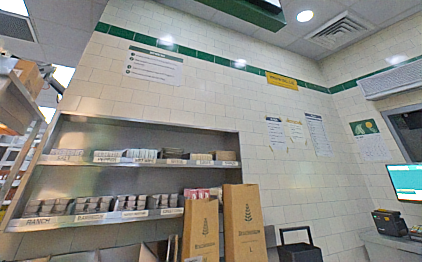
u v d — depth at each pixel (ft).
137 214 2.880
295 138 6.108
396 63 6.809
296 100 7.152
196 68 5.671
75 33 7.727
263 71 7.096
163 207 3.168
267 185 4.824
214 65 6.080
